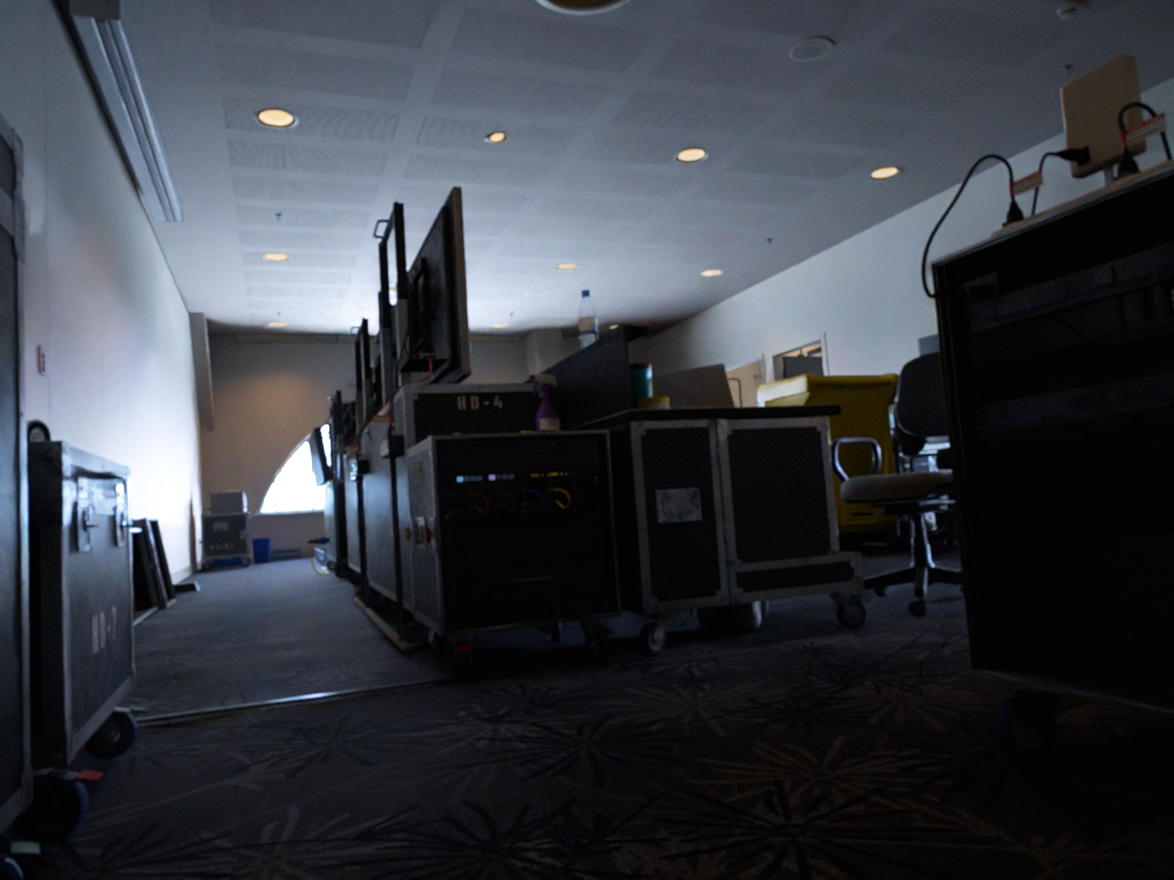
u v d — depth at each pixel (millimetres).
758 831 1179
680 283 9960
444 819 1304
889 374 6247
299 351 11394
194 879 1142
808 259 9259
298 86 4889
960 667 2123
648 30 4545
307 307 9939
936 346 6877
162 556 5560
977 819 1171
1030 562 1528
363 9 4191
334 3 4127
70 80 4160
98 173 4781
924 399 3457
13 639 1060
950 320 1496
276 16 4201
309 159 5884
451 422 2995
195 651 3274
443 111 5310
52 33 3831
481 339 12171
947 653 2305
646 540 2542
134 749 1850
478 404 3034
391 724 1922
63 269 3875
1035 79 5401
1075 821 1143
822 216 7846
